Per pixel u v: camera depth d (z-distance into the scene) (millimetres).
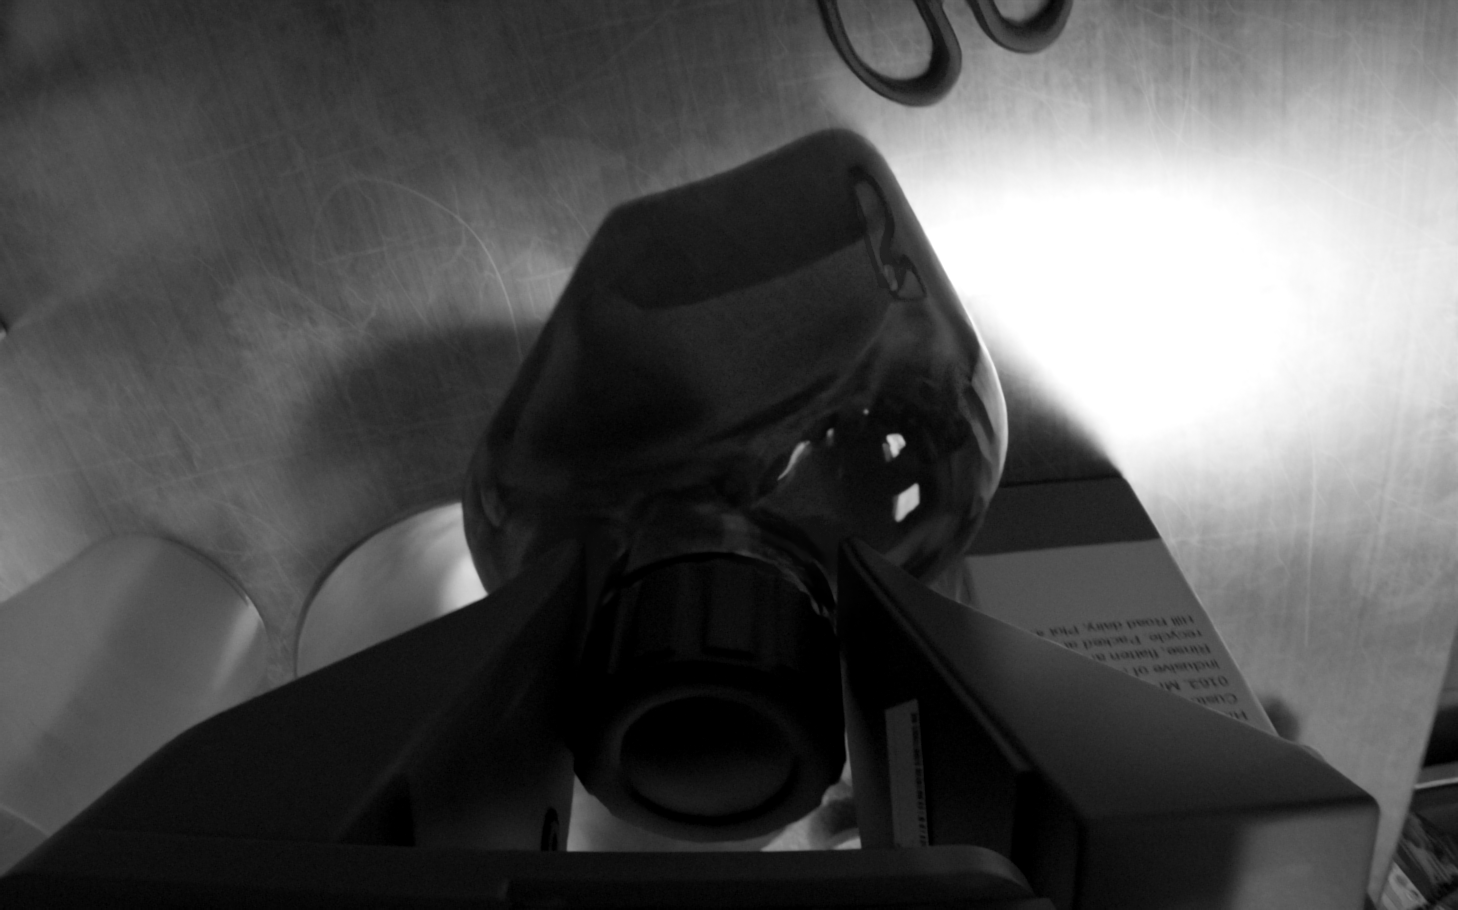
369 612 313
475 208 293
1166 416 320
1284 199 283
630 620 111
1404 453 324
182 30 268
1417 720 386
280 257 302
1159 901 56
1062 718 70
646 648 103
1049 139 278
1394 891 1295
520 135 282
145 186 291
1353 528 340
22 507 353
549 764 104
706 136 281
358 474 341
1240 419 320
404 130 282
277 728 68
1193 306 301
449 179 289
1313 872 56
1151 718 70
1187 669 245
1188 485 333
